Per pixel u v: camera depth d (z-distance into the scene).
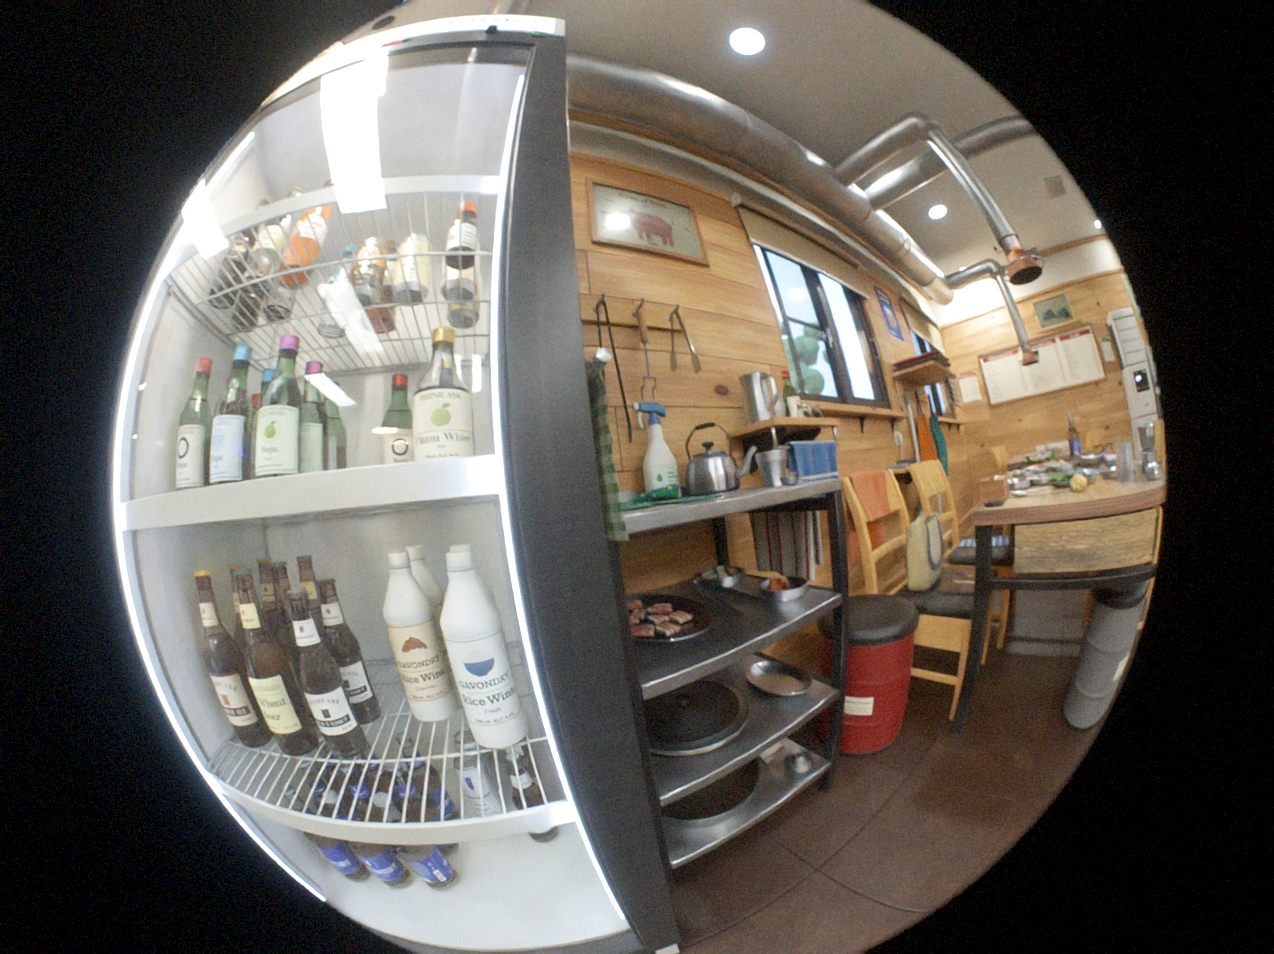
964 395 2.498
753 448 0.807
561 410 0.199
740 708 0.592
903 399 1.662
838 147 1.103
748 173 1.371
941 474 1.394
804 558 0.758
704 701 0.637
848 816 0.467
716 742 0.503
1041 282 1.349
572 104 0.759
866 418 1.498
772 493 0.538
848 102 0.776
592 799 0.174
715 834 0.451
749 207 1.284
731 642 0.505
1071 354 1.261
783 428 0.942
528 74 0.212
